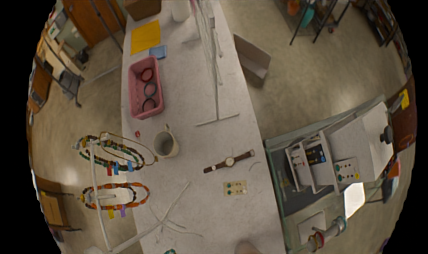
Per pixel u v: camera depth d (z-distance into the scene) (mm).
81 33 1643
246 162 704
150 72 808
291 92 1791
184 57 834
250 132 736
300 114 1726
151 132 736
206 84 794
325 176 442
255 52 1596
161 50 836
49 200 828
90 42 1920
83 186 1494
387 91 1852
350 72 1892
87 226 1357
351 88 1826
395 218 1154
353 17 2271
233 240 620
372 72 1926
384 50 2141
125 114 758
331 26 1859
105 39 2044
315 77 1847
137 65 765
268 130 1683
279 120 1709
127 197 1500
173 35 874
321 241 450
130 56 846
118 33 2056
